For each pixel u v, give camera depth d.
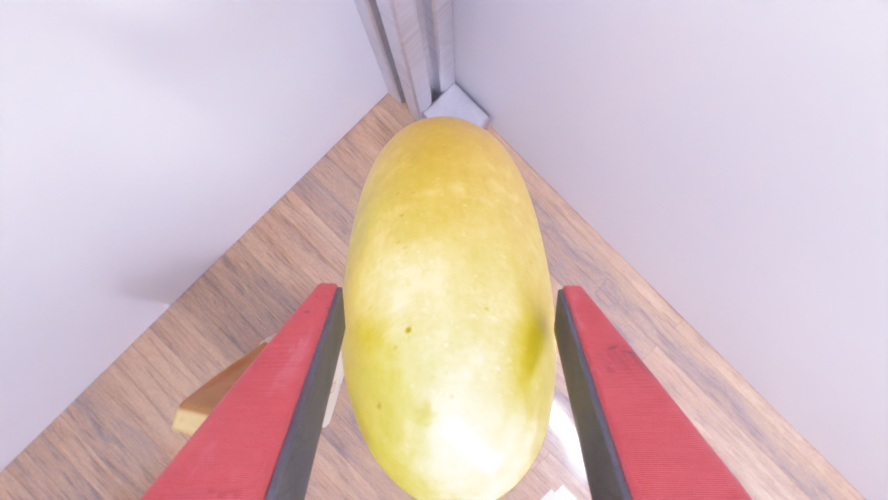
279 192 0.511
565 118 0.362
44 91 0.230
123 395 0.519
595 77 0.287
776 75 0.186
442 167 0.166
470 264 0.141
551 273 0.518
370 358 0.135
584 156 0.389
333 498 0.513
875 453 0.393
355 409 0.141
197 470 0.089
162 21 0.249
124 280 0.412
